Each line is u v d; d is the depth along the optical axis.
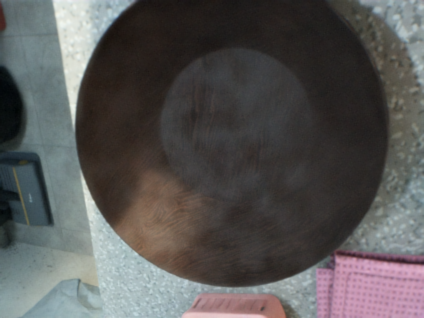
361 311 0.304
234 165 0.282
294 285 0.324
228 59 0.242
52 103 1.318
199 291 0.370
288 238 0.272
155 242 0.308
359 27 0.208
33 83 1.300
